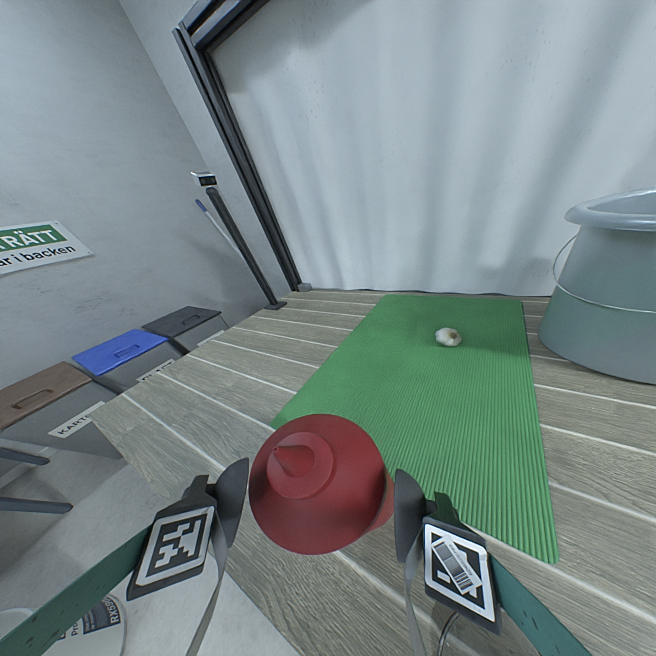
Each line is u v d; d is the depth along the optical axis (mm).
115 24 1026
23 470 1073
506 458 244
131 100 1120
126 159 1150
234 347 568
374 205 536
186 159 1370
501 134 365
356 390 367
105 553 737
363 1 328
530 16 282
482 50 315
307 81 422
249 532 229
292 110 466
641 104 293
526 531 193
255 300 2060
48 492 966
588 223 232
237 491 94
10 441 1028
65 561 738
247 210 1610
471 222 476
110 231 1157
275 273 2013
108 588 57
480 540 69
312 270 801
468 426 282
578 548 181
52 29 894
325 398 364
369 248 630
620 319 255
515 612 57
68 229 1038
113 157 1110
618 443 240
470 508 213
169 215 1358
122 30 1047
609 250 236
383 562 194
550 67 303
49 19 884
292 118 478
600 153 335
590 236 254
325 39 375
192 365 529
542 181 388
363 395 355
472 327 460
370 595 179
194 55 433
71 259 1066
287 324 629
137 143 1172
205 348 591
